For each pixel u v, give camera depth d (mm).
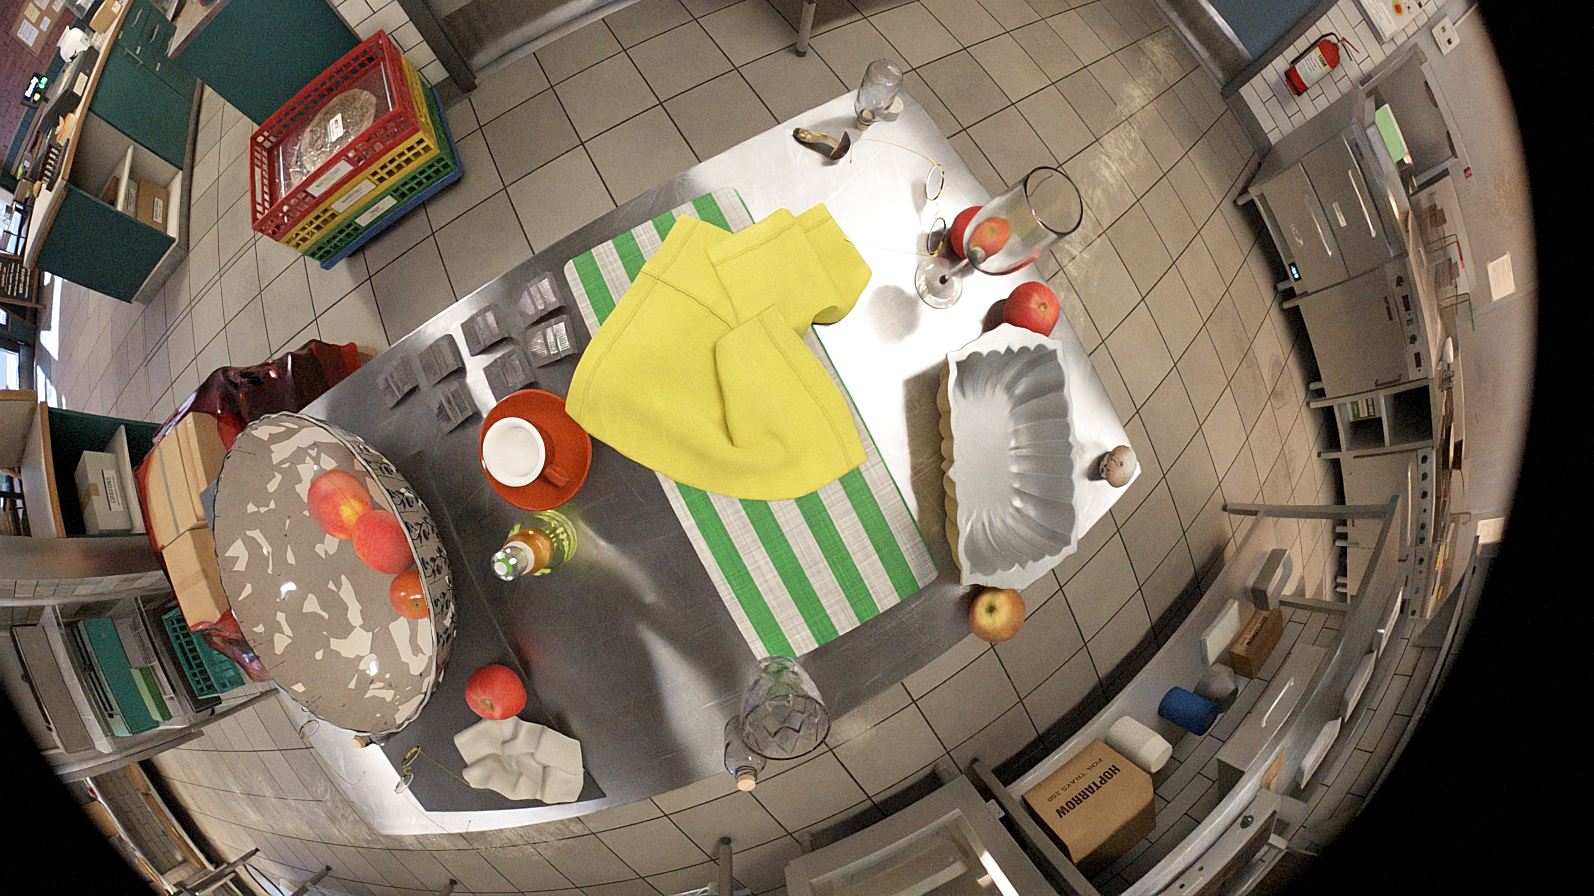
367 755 348
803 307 448
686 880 916
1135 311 1398
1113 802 537
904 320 487
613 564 431
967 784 827
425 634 374
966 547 415
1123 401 1323
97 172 1000
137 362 1364
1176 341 1368
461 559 426
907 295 493
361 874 738
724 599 421
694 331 464
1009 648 1142
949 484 400
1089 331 1385
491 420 448
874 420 463
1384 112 556
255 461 357
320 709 268
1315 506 717
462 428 463
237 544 326
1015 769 1003
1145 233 1472
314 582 384
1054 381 413
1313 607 633
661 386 460
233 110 1705
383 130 1077
